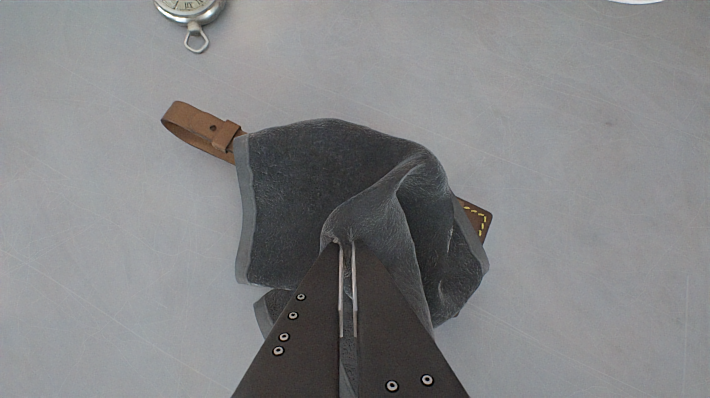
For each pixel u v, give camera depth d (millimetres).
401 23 265
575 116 246
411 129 237
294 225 199
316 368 105
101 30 252
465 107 244
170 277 202
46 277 199
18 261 201
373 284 140
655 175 234
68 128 228
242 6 263
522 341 199
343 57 253
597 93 252
